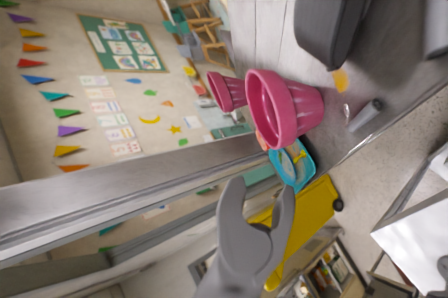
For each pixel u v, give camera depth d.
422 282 0.382
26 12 1.789
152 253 1.337
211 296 0.119
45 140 1.468
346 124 0.268
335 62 0.183
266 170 1.755
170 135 1.999
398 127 1.030
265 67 0.405
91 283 1.082
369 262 2.143
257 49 0.397
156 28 2.528
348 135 0.276
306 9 0.166
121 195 0.449
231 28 0.465
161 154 0.536
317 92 0.281
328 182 1.937
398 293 1.001
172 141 1.983
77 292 1.025
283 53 0.321
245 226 0.149
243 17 0.384
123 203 0.473
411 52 0.157
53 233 0.376
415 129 0.954
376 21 0.169
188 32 2.538
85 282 0.984
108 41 2.078
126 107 1.889
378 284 1.161
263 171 1.732
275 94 0.198
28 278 0.645
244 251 0.137
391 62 0.175
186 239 1.671
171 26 2.508
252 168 0.850
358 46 0.196
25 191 0.373
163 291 1.760
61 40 1.843
